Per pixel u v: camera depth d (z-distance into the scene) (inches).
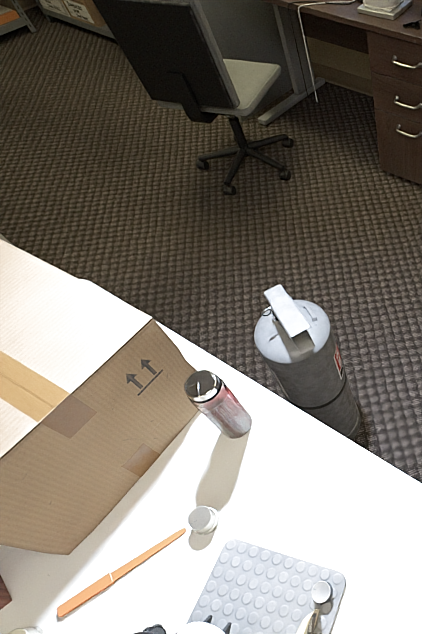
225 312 76.37
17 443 22.75
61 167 99.20
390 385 68.34
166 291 79.10
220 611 26.87
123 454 29.21
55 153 102.08
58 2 130.24
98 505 29.05
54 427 24.12
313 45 113.10
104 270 82.04
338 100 113.60
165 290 79.23
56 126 108.11
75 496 27.16
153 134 106.03
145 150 102.51
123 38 69.51
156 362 28.63
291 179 96.07
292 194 93.31
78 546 29.13
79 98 115.11
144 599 27.43
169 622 26.75
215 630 22.06
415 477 60.59
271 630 26.31
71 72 122.50
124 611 27.10
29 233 87.62
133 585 27.85
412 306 76.65
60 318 27.00
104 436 27.29
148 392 29.02
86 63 125.27
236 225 88.29
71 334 26.34
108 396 26.41
